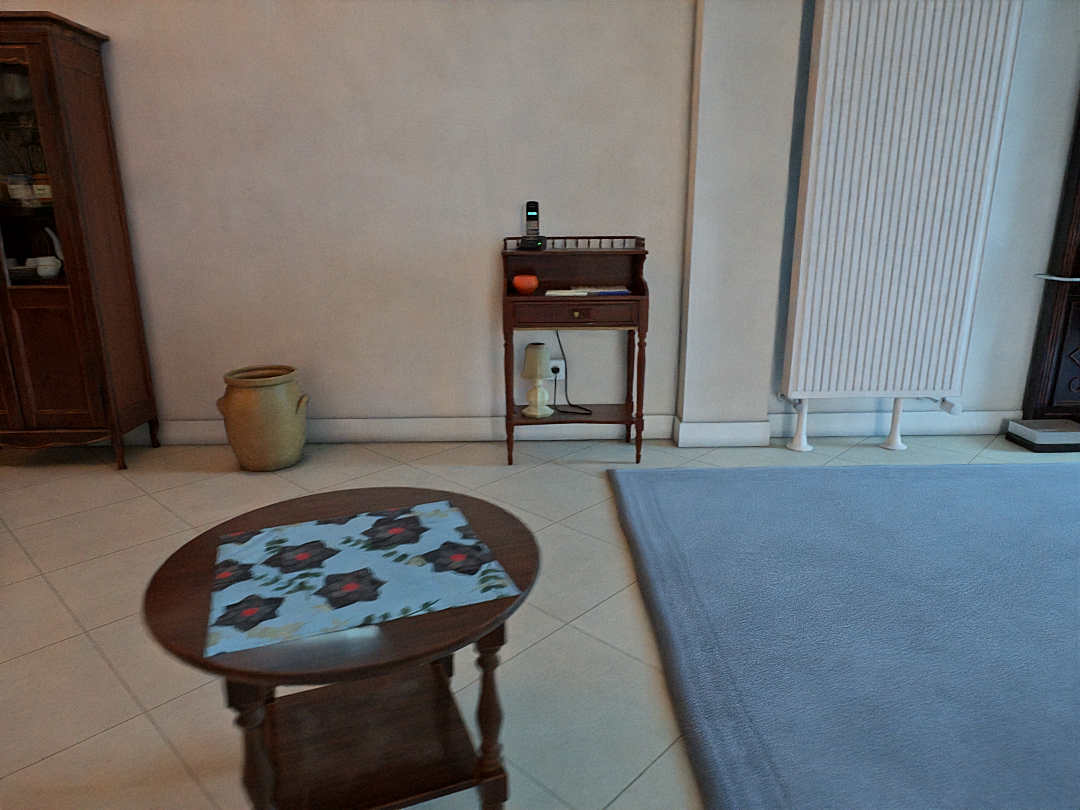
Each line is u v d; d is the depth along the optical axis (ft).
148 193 8.968
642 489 8.046
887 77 8.195
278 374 9.147
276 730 3.751
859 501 7.712
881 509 7.503
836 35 8.056
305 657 2.658
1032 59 8.775
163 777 4.014
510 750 4.199
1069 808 3.744
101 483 8.421
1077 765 4.034
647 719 4.448
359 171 8.953
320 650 2.700
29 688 4.777
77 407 8.640
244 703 2.806
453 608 2.981
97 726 4.417
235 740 4.293
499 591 3.107
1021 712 4.462
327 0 8.429
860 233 8.657
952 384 9.193
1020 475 8.398
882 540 6.799
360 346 9.551
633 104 8.813
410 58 8.617
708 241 8.898
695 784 3.941
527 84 8.724
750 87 8.427
